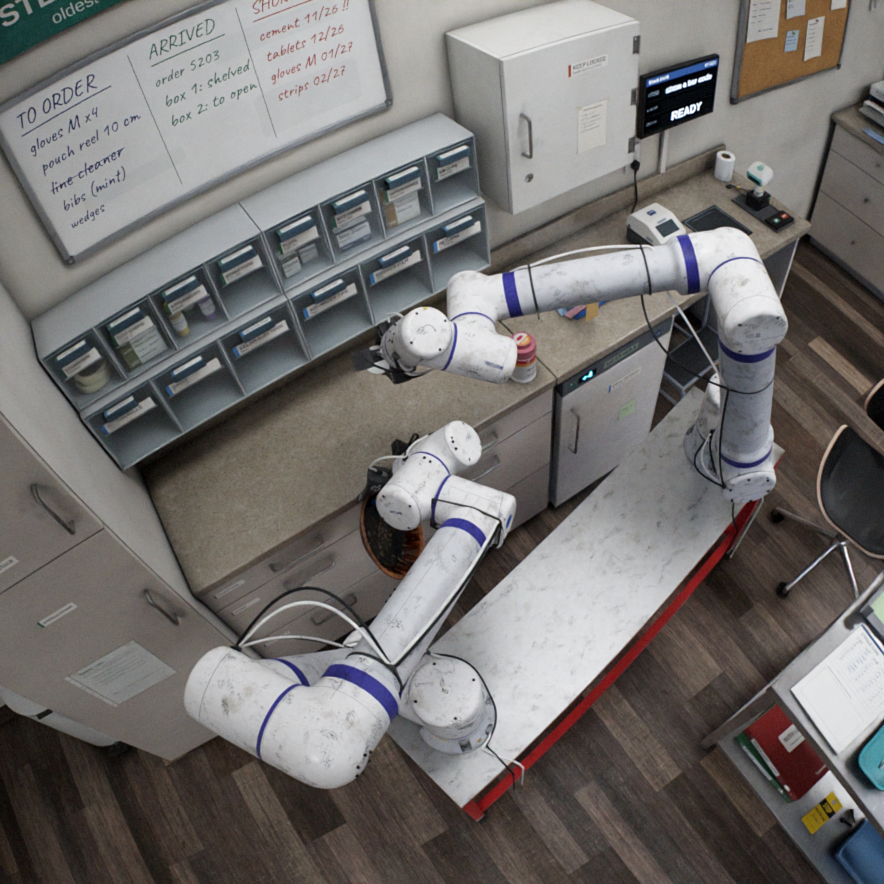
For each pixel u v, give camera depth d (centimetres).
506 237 225.0
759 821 200.1
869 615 150.4
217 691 95.1
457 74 164.0
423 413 202.5
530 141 161.8
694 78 203.6
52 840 221.7
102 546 134.9
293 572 202.1
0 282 137.4
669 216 220.2
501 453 220.2
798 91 250.5
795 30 217.8
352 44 145.9
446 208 180.0
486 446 205.0
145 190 144.9
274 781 232.8
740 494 172.1
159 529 186.7
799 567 251.1
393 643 105.5
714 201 242.1
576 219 233.9
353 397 209.0
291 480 195.4
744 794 207.0
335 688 96.7
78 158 129.3
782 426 288.0
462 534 124.7
